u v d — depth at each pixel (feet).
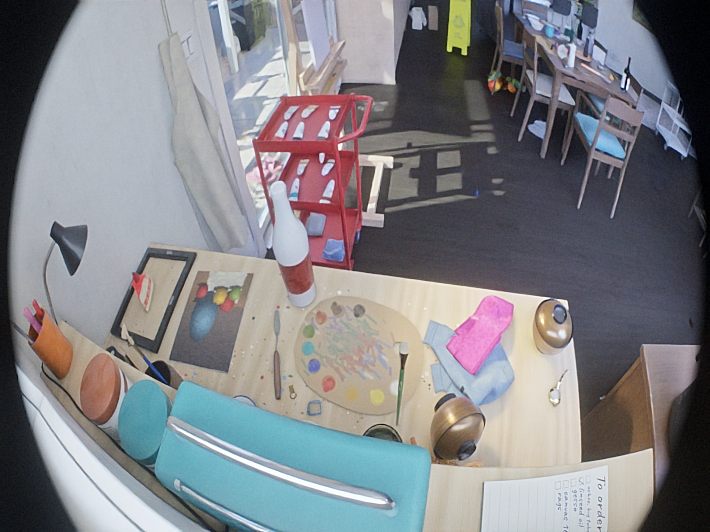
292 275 2.445
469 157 8.115
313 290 2.693
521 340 2.384
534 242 6.410
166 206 3.658
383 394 2.256
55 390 1.235
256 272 2.963
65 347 1.310
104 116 2.343
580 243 6.300
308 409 2.219
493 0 11.549
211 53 3.945
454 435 1.752
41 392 0.533
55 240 1.586
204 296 2.837
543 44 7.141
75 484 0.409
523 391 2.153
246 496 0.665
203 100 3.678
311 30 4.987
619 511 0.781
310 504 0.657
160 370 2.055
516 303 2.575
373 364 2.389
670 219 6.558
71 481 0.409
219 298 2.813
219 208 4.272
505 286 5.873
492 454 1.939
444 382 2.268
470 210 7.031
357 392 2.278
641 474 0.827
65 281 2.076
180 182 3.886
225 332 2.615
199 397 0.811
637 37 11.574
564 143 8.032
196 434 0.638
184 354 2.509
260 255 6.487
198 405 0.798
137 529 0.392
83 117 2.045
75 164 2.063
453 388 2.225
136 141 2.927
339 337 2.531
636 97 11.996
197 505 0.655
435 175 7.750
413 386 2.269
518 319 2.490
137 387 1.026
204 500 0.629
